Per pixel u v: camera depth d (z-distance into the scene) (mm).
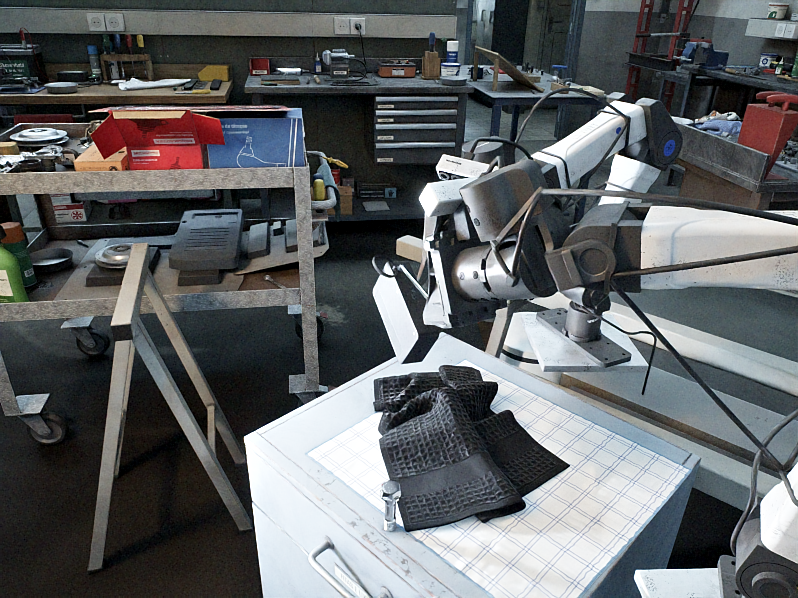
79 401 2242
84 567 1614
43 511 1779
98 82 3311
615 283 501
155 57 3509
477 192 536
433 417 910
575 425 952
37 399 1978
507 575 707
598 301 1078
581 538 757
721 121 2298
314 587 903
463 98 3376
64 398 2256
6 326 2704
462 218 618
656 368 1284
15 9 3208
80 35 3397
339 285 3151
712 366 1350
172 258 2014
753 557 550
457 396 928
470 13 5536
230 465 1966
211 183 1696
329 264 3382
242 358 2522
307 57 3634
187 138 1622
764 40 4649
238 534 1723
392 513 746
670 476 857
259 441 902
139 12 3309
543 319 1202
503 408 986
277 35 3475
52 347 2561
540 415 972
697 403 1201
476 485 815
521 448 896
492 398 982
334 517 787
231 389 2330
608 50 5906
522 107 7505
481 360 1112
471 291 611
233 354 2548
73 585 1566
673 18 5723
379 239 3730
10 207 3232
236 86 3652
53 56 3420
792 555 532
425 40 3715
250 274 2081
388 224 3965
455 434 868
